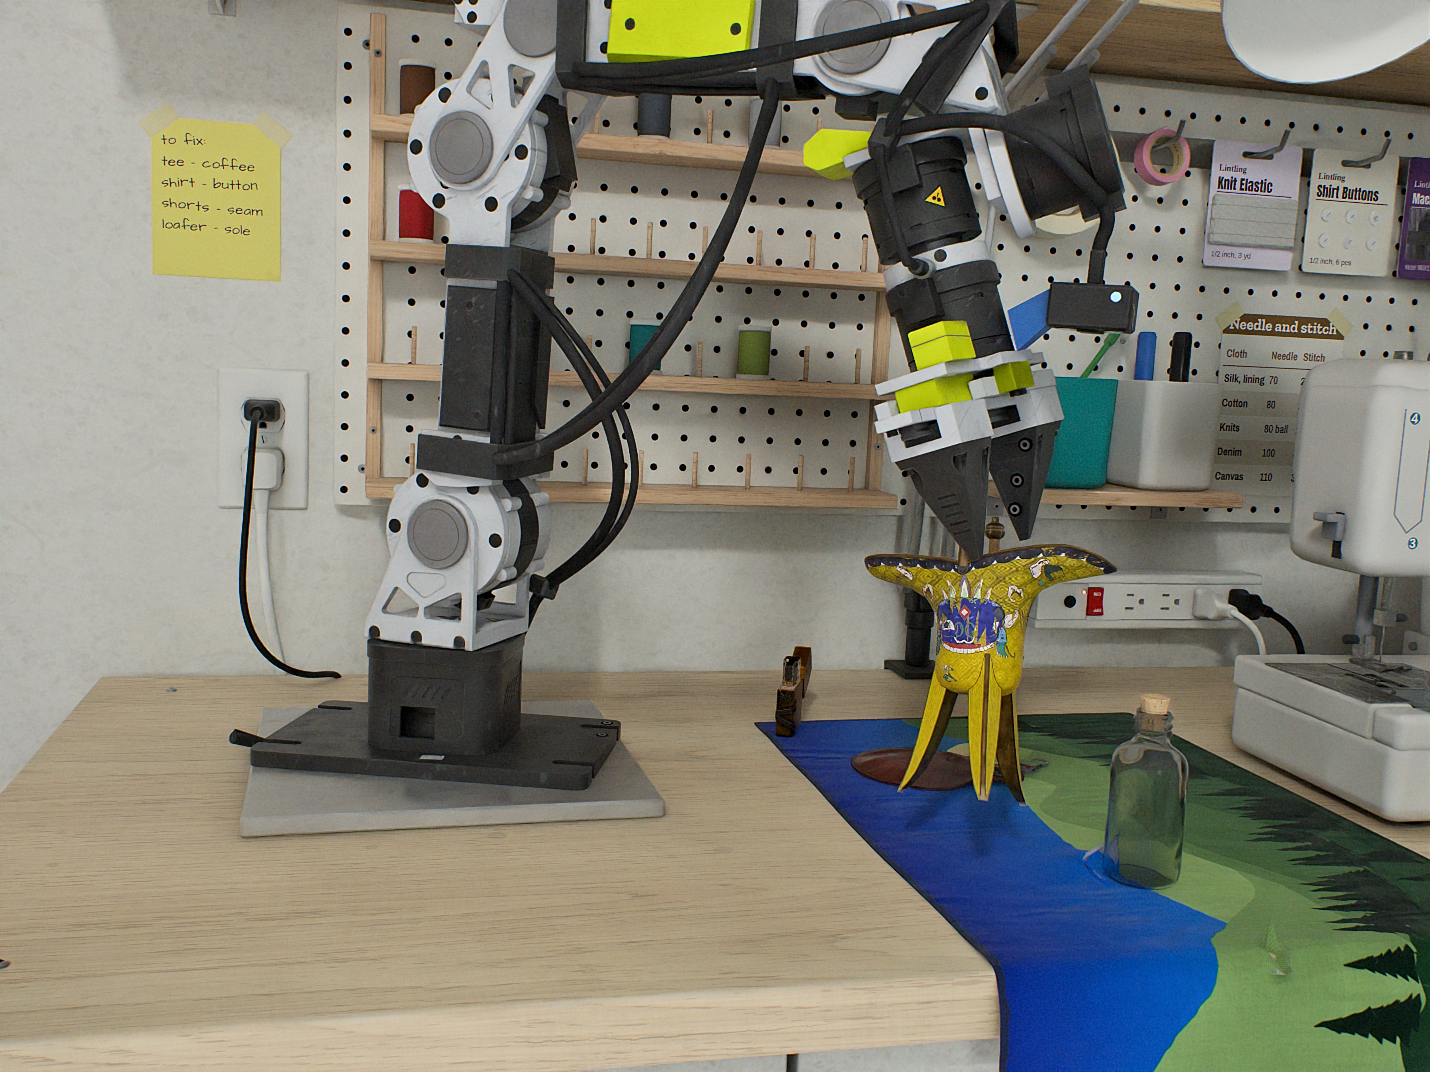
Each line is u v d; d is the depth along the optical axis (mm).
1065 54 1158
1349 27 742
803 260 1164
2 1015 539
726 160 1082
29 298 1048
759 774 897
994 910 686
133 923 627
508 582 859
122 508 1083
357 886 681
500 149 784
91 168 1046
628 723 1008
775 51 643
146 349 1072
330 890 675
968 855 762
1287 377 1289
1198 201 1244
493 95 782
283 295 1090
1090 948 643
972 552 715
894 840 781
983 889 713
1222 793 901
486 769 814
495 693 840
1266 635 1348
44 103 1033
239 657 1119
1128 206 1228
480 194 798
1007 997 613
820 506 1138
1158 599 1276
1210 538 1319
